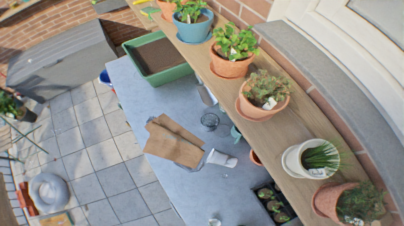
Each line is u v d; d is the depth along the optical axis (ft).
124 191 4.690
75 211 4.392
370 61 0.899
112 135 5.372
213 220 1.997
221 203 2.094
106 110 5.719
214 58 1.450
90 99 5.905
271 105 1.211
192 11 1.438
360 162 1.170
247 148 2.373
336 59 1.209
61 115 5.685
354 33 0.933
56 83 5.363
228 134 2.457
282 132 1.518
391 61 0.803
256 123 1.556
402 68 0.755
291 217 1.854
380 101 0.956
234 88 1.699
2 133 3.857
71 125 5.525
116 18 5.576
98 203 4.525
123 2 4.705
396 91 0.814
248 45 1.396
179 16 1.737
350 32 0.956
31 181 4.346
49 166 4.948
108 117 5.615
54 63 4.432
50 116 5.679
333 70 1.124
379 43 0.812
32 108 5.842
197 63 1.828
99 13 4.716
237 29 1.734
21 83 4.498
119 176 4.865
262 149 1.463
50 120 5.614
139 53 2.707
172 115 2.582
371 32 0.817
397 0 8.271
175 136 2.360
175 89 2.753
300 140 1.484
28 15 3.744
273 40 1.247
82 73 5.571
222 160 2.143
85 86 6.139
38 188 4.465
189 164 2.281
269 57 1.571
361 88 1.101
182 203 2.102
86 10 4.702
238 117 1.581
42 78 4.828
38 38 4.710
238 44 1.391
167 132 2.381
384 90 0.892
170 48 2.726
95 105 5.804
